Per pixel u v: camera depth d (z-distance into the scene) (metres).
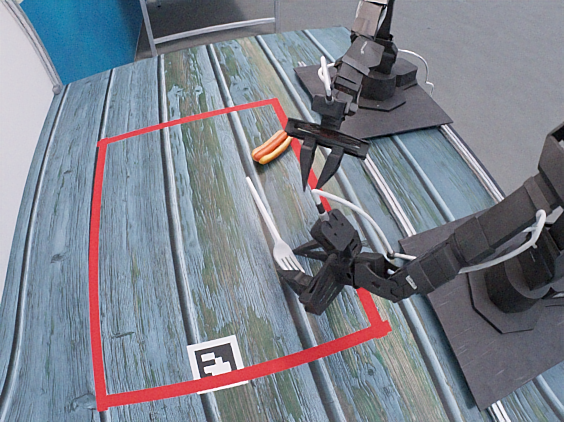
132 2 3.025
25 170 0.783
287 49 1.151
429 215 0.713
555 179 0.266
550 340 0.498
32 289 0.588
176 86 1.012
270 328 0.569
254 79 1.024
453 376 0.501
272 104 0.941
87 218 0.704
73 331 0.543
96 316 0.566
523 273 0.503
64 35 1.243
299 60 1.100
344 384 0.507
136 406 0.471
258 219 0.706
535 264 0.470
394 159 0.814
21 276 0.605
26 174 0.786
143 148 0.839
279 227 0.694
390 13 0.698
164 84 1.023
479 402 0.445
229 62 1.095
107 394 0.478
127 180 0.772
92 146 0.852
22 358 0.500
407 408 0.474
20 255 0.637
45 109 0.959
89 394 0.474
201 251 0.660
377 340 0.552
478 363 0.487
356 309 0.589
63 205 0.727
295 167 0.794
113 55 2.131
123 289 0.605
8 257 0.628
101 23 1.852
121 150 0.837
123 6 2.566
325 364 0.530
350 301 0.598
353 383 0.508
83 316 0.564
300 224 0.699
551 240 0.412
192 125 0.889
